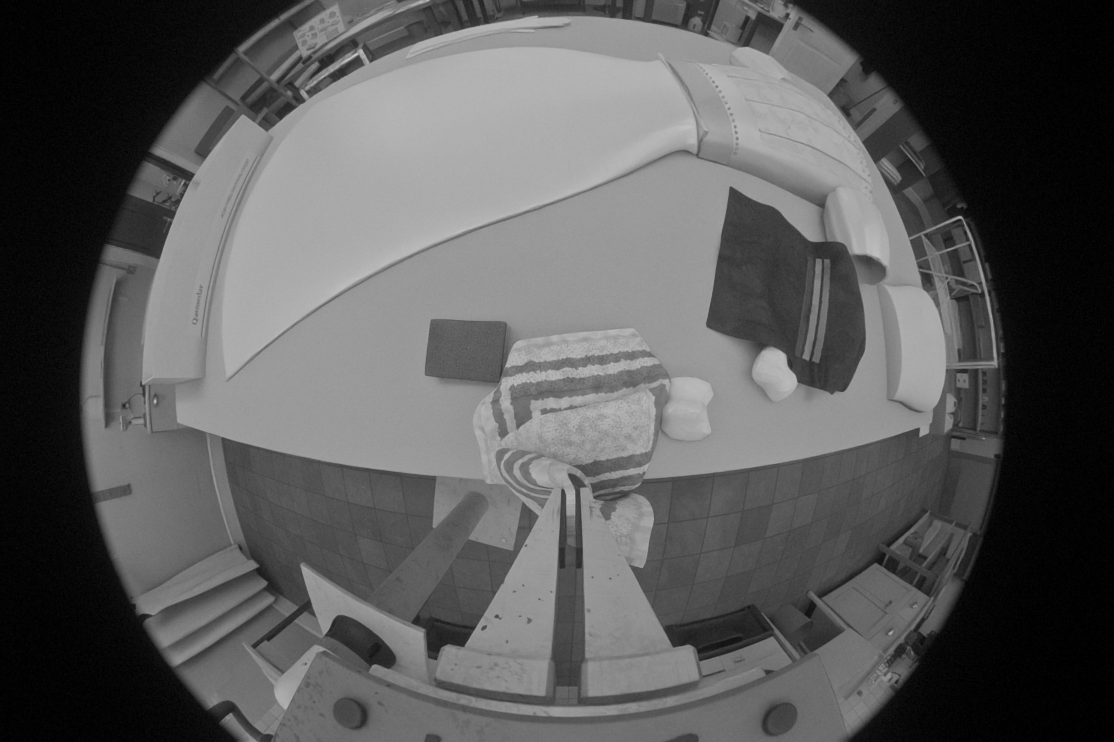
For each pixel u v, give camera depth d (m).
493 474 0.275
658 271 0.264
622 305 0.268
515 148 0.267
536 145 0.265
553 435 0.232
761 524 1.063
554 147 0.262
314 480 1.272
